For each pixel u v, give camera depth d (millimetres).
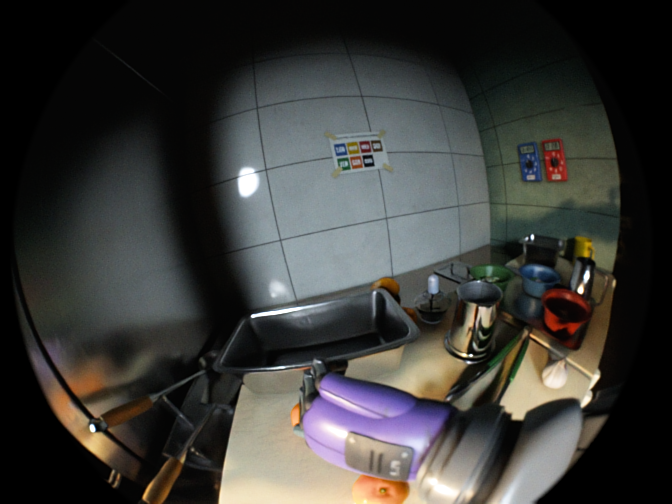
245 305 639
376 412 72
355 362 231
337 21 423
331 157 583
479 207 732
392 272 713
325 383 97
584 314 110
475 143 658
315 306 364
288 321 363
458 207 710
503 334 243
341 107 544
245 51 411
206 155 501
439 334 319
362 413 76
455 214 712
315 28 423
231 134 502
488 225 768
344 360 159
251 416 205
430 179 657
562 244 281
